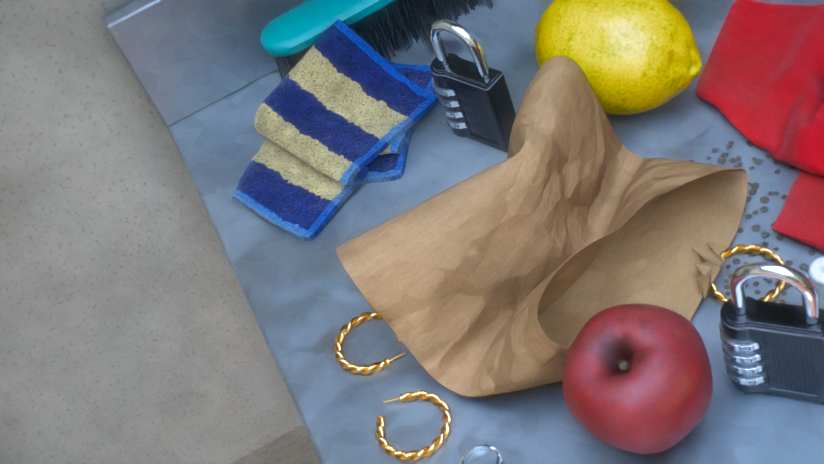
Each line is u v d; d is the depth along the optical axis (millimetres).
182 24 796
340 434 640
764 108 691
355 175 737
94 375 981
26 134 823
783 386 574
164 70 812
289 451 1133
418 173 744
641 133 713
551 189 630
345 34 765
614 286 647
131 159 868
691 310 622
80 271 911
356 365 661
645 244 659
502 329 613
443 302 625
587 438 597
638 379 538
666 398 537
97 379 985
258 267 733
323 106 766
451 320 630
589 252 613
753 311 550
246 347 1028
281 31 776
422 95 765
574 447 596
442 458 613
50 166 846
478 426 619
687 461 574
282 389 1077
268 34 779
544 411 613
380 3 777
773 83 701
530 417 613
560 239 647
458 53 804
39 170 844
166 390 1023
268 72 845
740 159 680
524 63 779
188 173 894
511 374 593
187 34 802
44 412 985
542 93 639
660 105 699
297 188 754
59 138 835
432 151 753
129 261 923
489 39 804
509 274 634
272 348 690
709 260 635
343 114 763
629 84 678
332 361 672
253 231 754
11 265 884
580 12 687
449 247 616
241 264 739
